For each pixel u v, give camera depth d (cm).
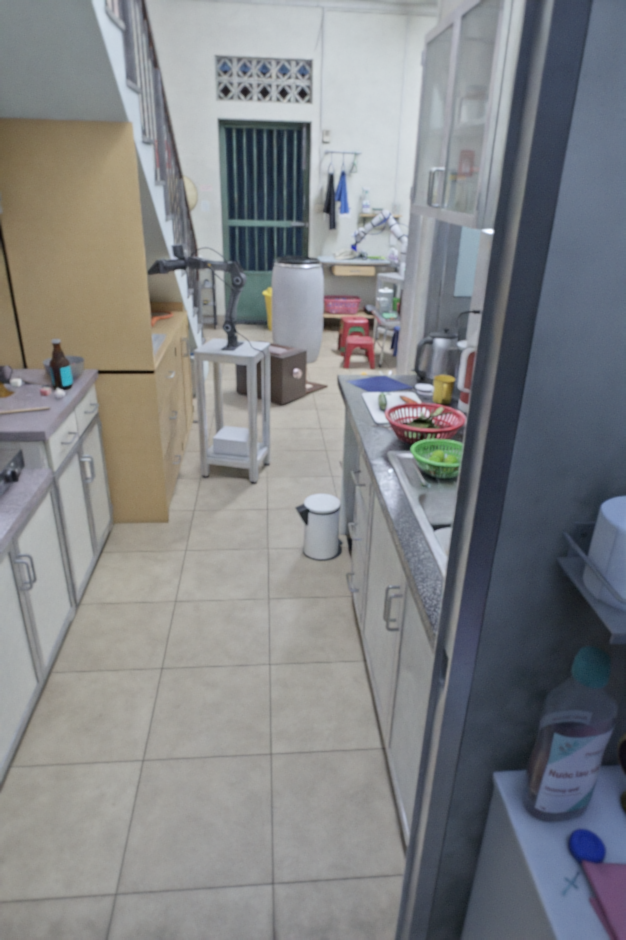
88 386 268.5
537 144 60.3
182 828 173.5
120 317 277.6
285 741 201.1
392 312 614.2
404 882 117.0
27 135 244.6
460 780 99.7
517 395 71.5
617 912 77.8
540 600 85.0
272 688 221.7
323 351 650.6
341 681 225.7
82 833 171.5
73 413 249.7
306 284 568.3
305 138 689.6
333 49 640.9
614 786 96.0
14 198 253.7
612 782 96.7
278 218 959.4
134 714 209.5
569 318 68.1
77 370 264.9
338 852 168.5
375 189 701.8
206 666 230.8
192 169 678.2
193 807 179.4
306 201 717.6
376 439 215.7
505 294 67.0
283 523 327.0
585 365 70.6
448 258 360.6
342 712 212.6
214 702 215.2
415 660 152.0
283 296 574.1
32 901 155.2
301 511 285.9
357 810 179.8
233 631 248.8
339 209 707.6
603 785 96.2
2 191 252.3
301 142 914.5
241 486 364.5
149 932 149.6
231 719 208.6
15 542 190.5
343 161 665.9
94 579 278.0
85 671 226.9
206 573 284.4
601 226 64.1
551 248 64.7
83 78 223.5
